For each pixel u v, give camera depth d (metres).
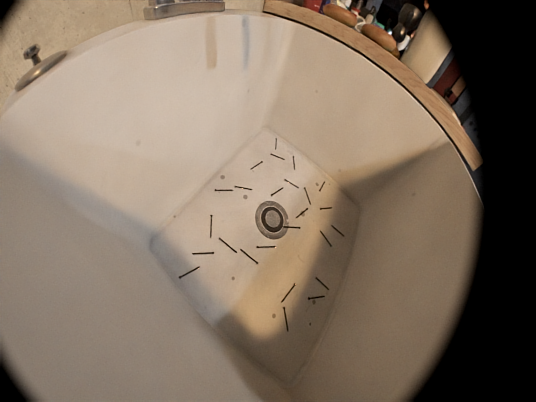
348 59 0.220
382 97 0.207
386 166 0.268
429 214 0.135
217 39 0.176
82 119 0.109
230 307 0.265
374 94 0.218
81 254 0.095
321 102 0.326
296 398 0.152
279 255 0.315
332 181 0.419
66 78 0.078
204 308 0.261
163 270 0.285
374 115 0.240
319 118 0.354
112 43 0.093
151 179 0.235
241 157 0.437
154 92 0.159
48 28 0.076
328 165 0.407
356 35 0.206
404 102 0.172
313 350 0.217
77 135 0.112
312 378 0.170
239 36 0.199
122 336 0.073
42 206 0.076
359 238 0.320
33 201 0.068
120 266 0.146
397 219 0.215
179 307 0.204
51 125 0.086
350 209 0.377
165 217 0.327
